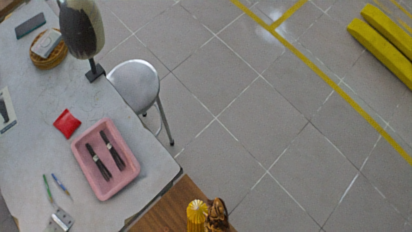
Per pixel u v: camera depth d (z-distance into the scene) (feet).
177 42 7.982
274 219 6.066
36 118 4.063
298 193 6.305
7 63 4.491
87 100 4.204
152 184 3.712
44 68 4.399
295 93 7.381
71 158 3.823
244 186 6.361
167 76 7.510
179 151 6.672
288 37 8.165
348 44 8.159
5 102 4.165
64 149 3.874
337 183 6.403
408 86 7.483
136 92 5.335
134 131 4.014
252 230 5.969
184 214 3.565
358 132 6.954
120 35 8.071
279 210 6.147
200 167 6.524
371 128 7.009
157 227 3.489
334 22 8.512
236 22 8.340
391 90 7.529
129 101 5.254
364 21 8.617
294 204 6.202
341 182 6.413
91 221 3.486
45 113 4.101
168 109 7.113
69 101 4.193
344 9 8.790
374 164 6.600
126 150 3.821
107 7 8.552
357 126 7.025
